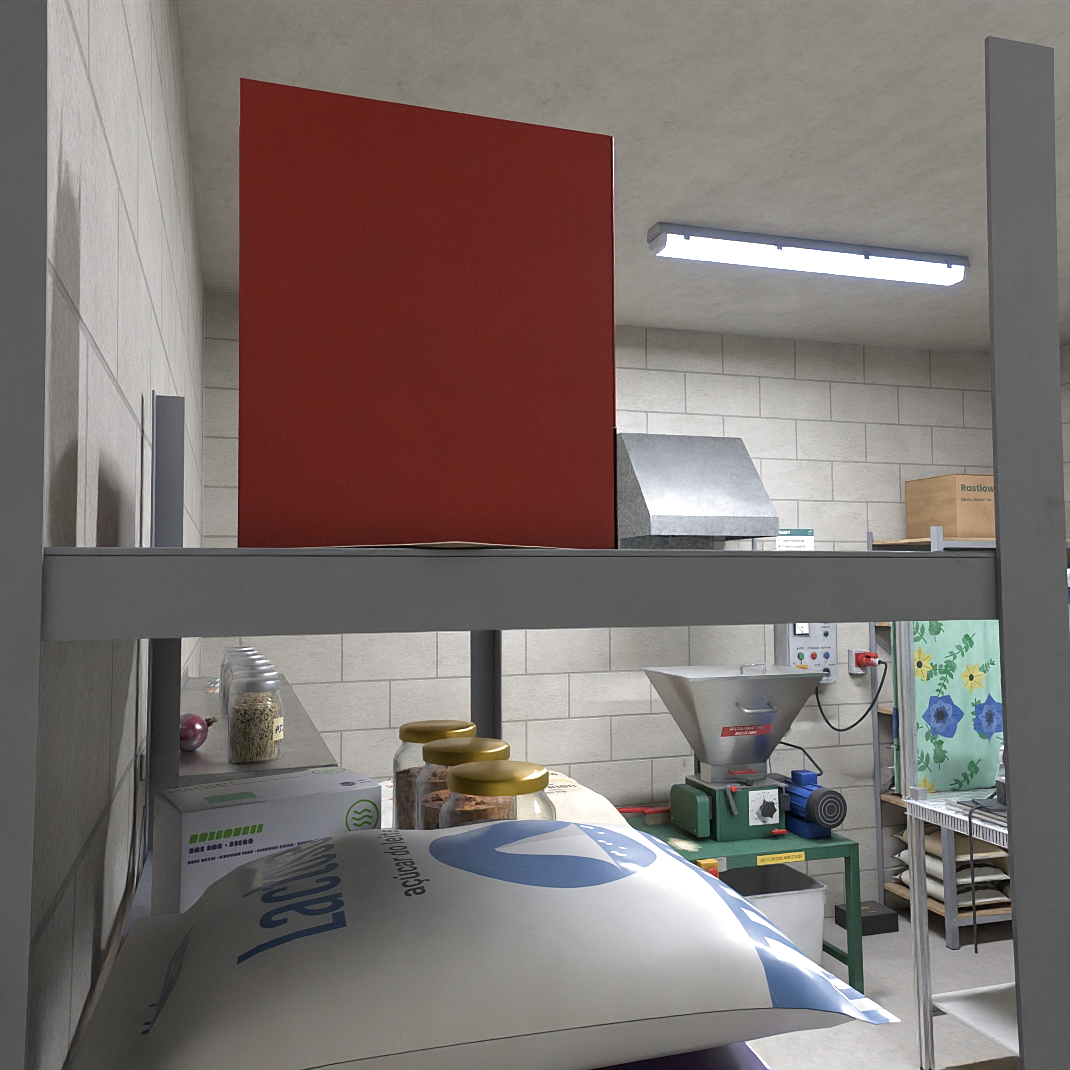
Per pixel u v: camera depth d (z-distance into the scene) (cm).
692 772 437.8
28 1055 55.9
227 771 126.0
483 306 72.0
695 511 395.8
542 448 72.8
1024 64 43.5
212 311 383.2
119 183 94.2
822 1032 341.7
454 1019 43.0
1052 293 43.4
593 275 74.9
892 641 326.6
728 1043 47.5
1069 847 42.0
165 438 121.3
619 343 438.0
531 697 415.8
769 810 366.6
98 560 30.8
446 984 43.6
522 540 71.9
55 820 62.2
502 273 72.6
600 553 36.3
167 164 165.2
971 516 442.2
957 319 436.4
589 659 425.2
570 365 73.9
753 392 458.6
